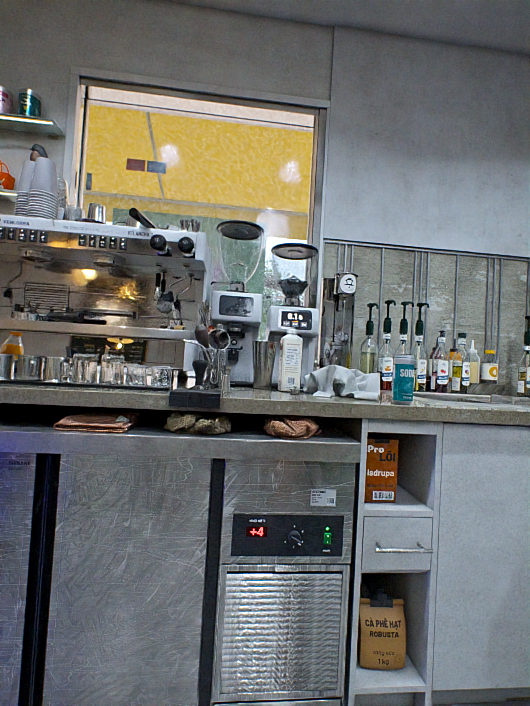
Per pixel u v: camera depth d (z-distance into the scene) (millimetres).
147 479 904
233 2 1775
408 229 1876
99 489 892
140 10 1771
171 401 919
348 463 959
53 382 987
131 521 898
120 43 1757
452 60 1924
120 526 895
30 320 1134
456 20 1801
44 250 1185
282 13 1817
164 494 908
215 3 1785
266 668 930
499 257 1926
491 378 1794
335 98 1851
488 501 1036
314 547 942
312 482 948
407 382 1024
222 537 921
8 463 871
